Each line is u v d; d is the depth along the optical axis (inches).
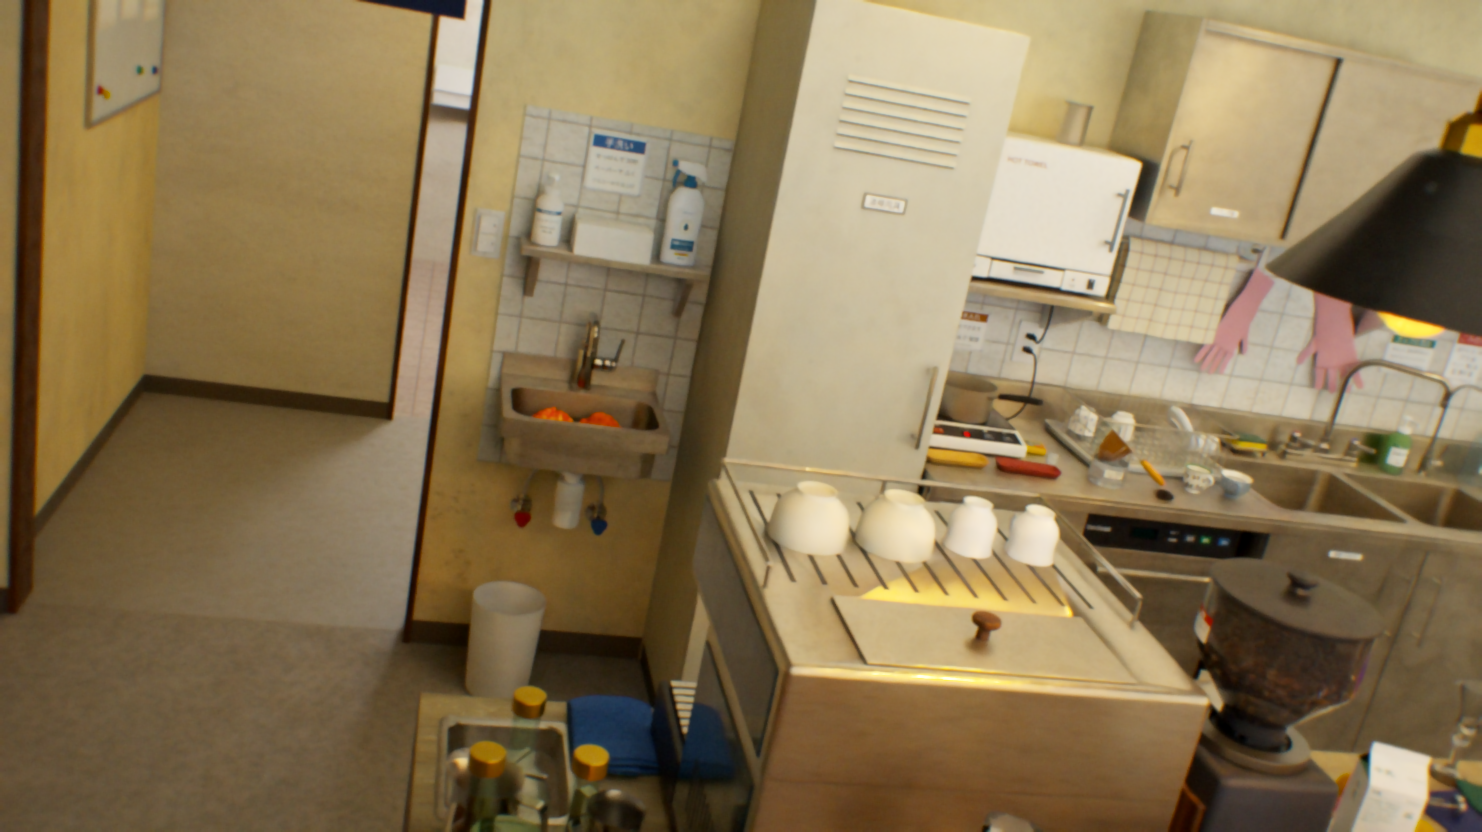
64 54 135.77
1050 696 49.39
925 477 122.53
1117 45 134.48
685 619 125.95
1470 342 154.31
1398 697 140.45
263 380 196.63
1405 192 36.32
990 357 143.14
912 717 48.50
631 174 128.82
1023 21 131.77
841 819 49.47
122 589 140.25
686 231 128.40
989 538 59.70
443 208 298.31
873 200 112.74
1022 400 128.04
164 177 184.50
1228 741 54.89
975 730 49.25
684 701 66.72
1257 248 144.79
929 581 56.20
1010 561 60.15
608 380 135.12
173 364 193.31
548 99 125.41
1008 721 49.40
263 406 197.37
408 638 140.95
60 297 145.18
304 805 112.74
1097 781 51.19
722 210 132.28
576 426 122.45
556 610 143.58
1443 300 34.55
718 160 130.19
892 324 117.02
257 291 192.14
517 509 136.04
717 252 132.11
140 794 110.01
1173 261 139.88
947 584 56.27
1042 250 128.75
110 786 110.23
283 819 110.52
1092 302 129.85
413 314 258.32
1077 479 128.54
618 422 133.35
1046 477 127.04
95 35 144.58
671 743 63.67
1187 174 129.03
